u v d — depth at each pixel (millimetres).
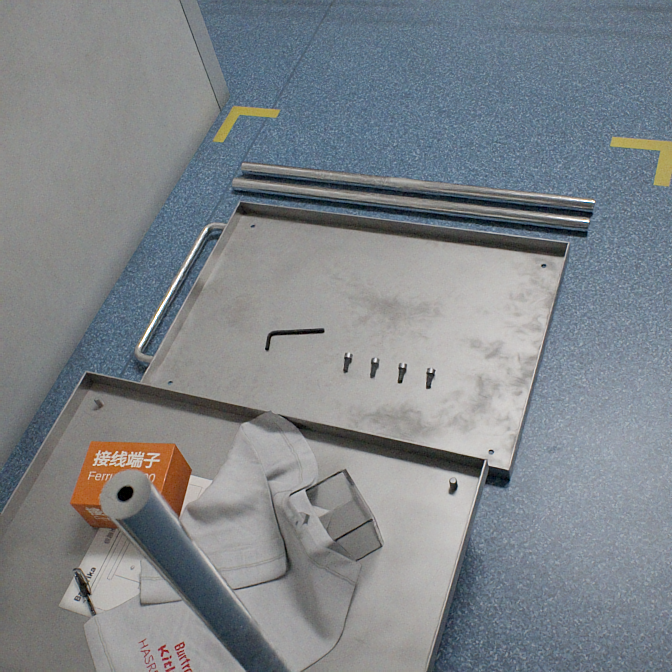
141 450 1144
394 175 1642
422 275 1478
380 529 1088
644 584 1105
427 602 1021
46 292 1443
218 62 1822
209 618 503
